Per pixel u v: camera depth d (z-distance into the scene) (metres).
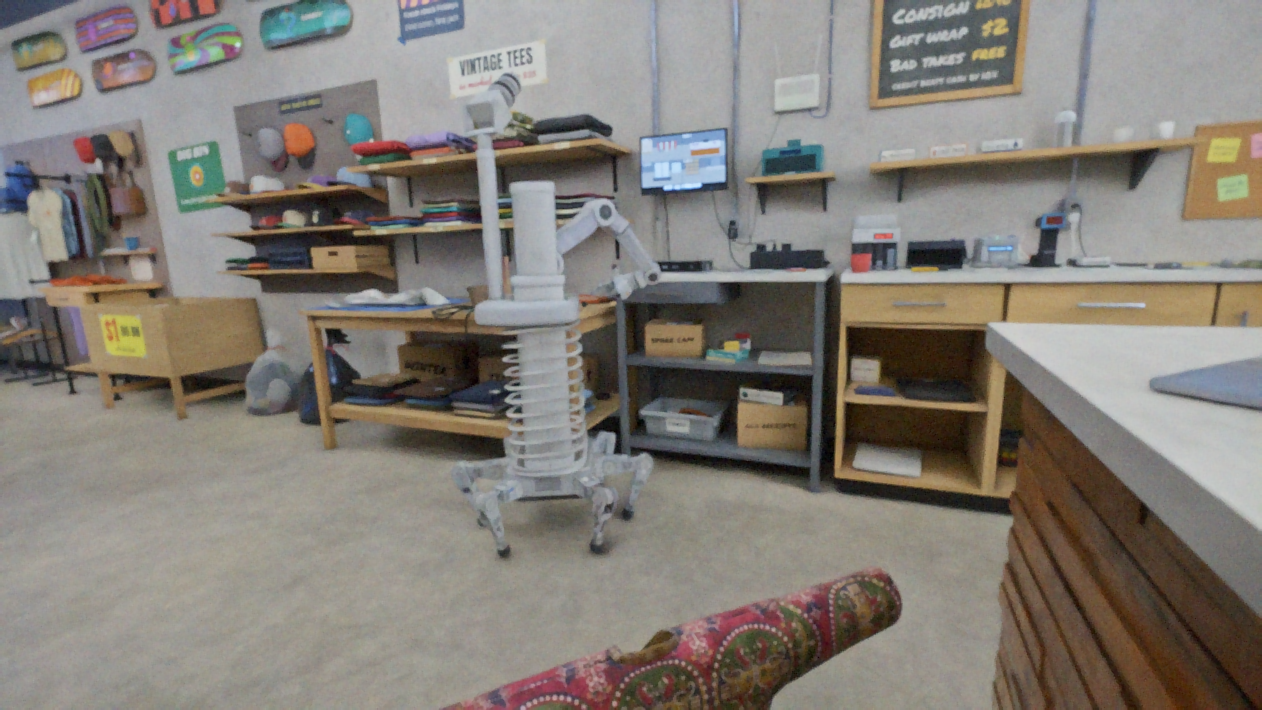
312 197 3.567
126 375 4.870
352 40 3.373
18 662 1.494
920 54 2.271
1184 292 1.730
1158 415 0.399
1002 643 0.861
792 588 1.700
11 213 4.744
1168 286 1.742
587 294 3.070
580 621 1.582
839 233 2.520
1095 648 0.520
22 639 1.585
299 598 1.732
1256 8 1.890
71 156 4.696
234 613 1.670
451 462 2.808
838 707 1.263
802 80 2.434
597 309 2.492
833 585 0.835
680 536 2.024
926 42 2.256
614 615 1.603
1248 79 1.928
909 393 2.150
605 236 2.965
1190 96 1.992
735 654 0.728
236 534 2.148
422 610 1.654
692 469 2.621
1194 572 0.373
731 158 2.643
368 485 2.562
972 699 1.273
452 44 3.112
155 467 2.874
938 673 1.351
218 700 1.342
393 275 3.545
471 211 3.019
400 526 2.167
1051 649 0.644
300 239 3.829
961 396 2.090
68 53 4.485
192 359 3.743
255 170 3.877
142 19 4.069
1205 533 0.286
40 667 1.472
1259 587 0.246
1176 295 1.738
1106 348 0.630
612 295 2.350
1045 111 2.157
